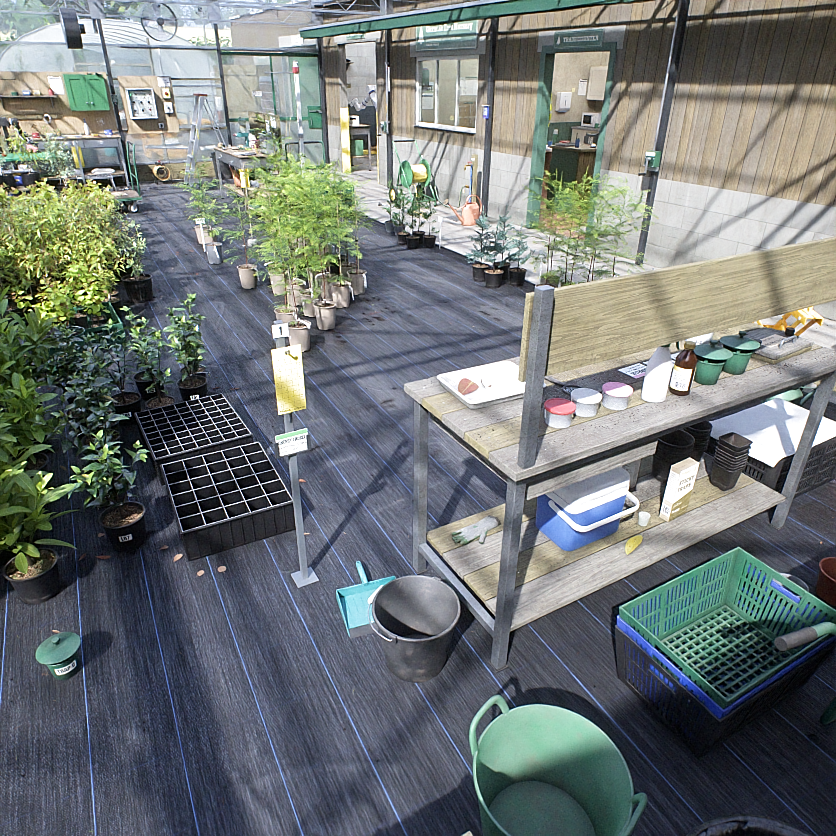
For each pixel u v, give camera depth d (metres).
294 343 4.661
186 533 2.598
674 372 2.157
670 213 6.560
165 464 3.046
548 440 1.904
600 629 2.359
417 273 6.591
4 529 2.348
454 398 2.148
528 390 1.654
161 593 2.510
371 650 2.267
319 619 2.395
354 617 2.400
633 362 2.433
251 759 1.904
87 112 11.206
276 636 2.321
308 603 2.467
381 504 3.038
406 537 2.823
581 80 12.825
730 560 2.267
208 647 2.275
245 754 1.918
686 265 1.794
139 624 2.368
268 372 4.372
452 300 5.807
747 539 2.824
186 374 3.807
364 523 2.908
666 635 2.200
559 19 7.251
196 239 7.890
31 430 2.829
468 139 9.275
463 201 9.751
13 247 5.038
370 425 3.722
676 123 6.259
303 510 2.993
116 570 2.624
